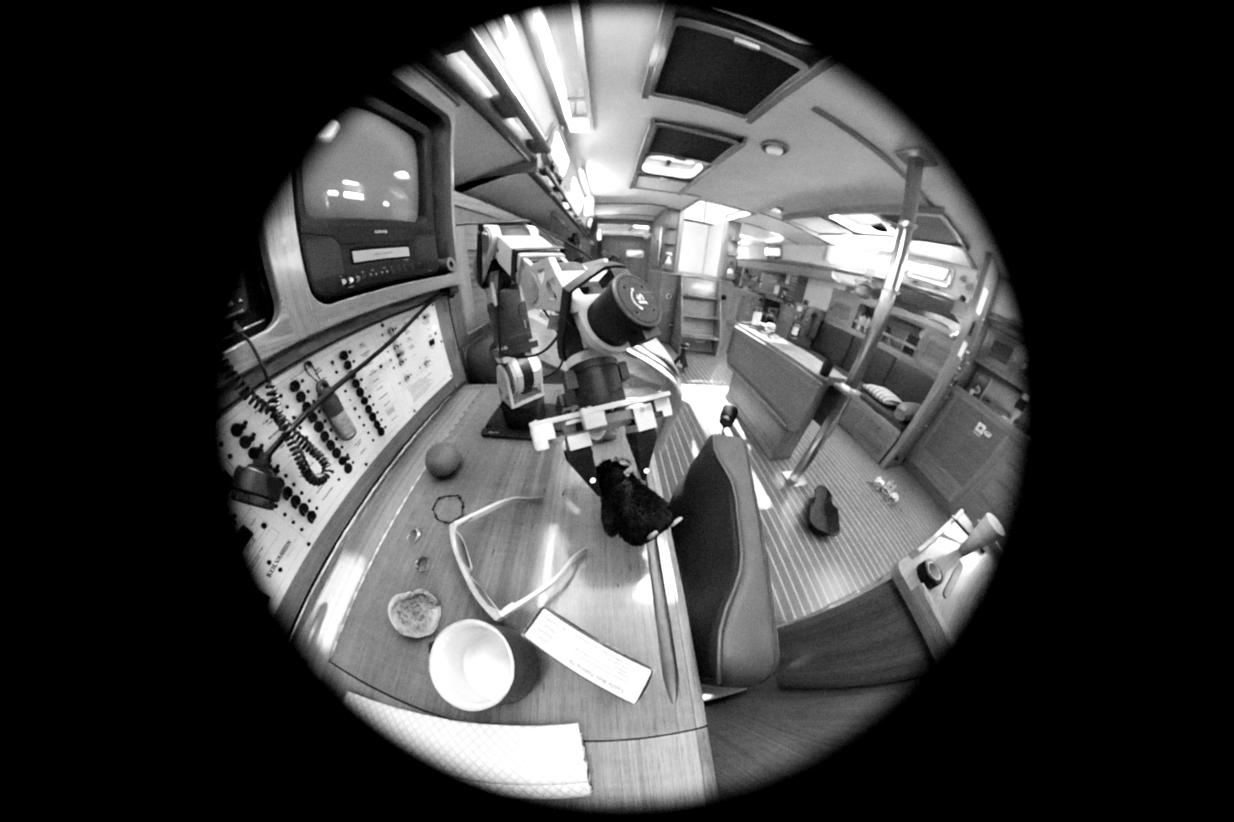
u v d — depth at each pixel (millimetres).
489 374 664
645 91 472
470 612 193
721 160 975
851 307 2086
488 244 260
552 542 291
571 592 237
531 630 141
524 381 409
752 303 4183
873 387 1612
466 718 94
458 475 364
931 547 183
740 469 408
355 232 185
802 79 231
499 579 236
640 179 1524
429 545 250
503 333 366
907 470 1345
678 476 1381
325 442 205
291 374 146
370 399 302
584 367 234
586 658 127
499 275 313
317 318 155
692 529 462
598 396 233
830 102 287
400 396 383
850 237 1544
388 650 121
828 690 191
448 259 426
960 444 832
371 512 261
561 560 271
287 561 102
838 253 1993
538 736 93
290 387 143
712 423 1854
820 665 243
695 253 3738
